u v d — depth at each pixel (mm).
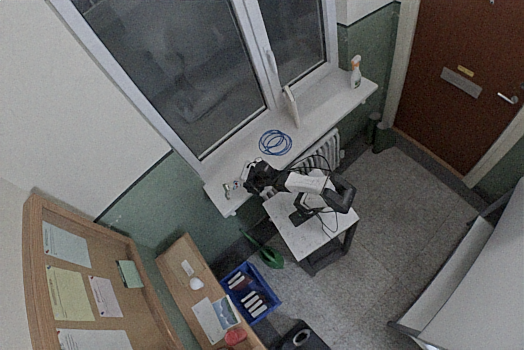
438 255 1653
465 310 692
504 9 793
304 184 828
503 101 1145
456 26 1107
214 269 2025
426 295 1360
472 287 781
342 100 1389
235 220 1785
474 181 1729
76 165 732
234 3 830
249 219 1923
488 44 1007
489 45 1006
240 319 1010
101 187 865
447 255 1631
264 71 1176
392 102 2034
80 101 621
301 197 1006
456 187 1868
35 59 448
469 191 1817
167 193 1156
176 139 1091
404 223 1850
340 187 786
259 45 1024
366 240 1864
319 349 1538
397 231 1834
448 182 1910
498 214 1644
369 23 1308
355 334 1537
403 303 1558
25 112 503
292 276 1861
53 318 391
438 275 1399
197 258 1180
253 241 1886
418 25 1327
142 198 1060
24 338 321
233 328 994
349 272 1775
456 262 1401
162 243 1371
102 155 792
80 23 529
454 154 1824
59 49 483
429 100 1706
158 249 1380
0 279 354
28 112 510
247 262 1798
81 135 688
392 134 2284
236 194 1234
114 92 689
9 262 409
